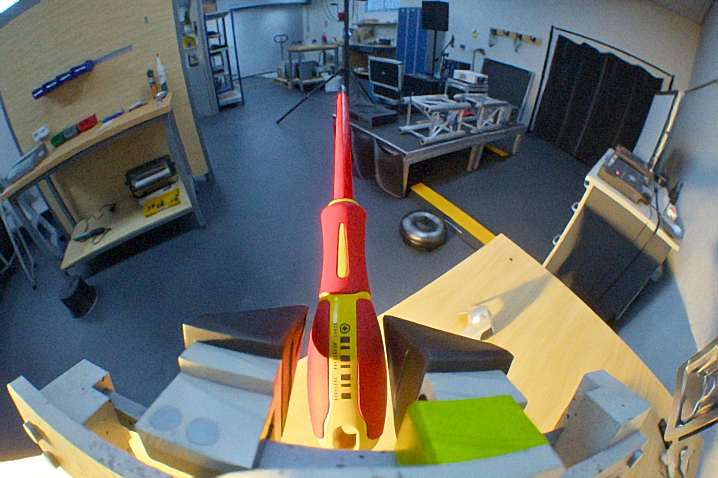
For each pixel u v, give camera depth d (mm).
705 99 555
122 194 1681
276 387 50
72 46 802
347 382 86
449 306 376
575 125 2715
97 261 1450
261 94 4786
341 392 85
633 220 744
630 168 918
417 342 68
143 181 1614
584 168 2703
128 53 1126
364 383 87
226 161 2484
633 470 127
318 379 89
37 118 872
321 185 2095
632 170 901
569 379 266
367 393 86
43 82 777
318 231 1694
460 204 1927
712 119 457
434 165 2381
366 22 5296
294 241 1627
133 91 1316
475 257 449
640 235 725
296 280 1407
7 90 561
